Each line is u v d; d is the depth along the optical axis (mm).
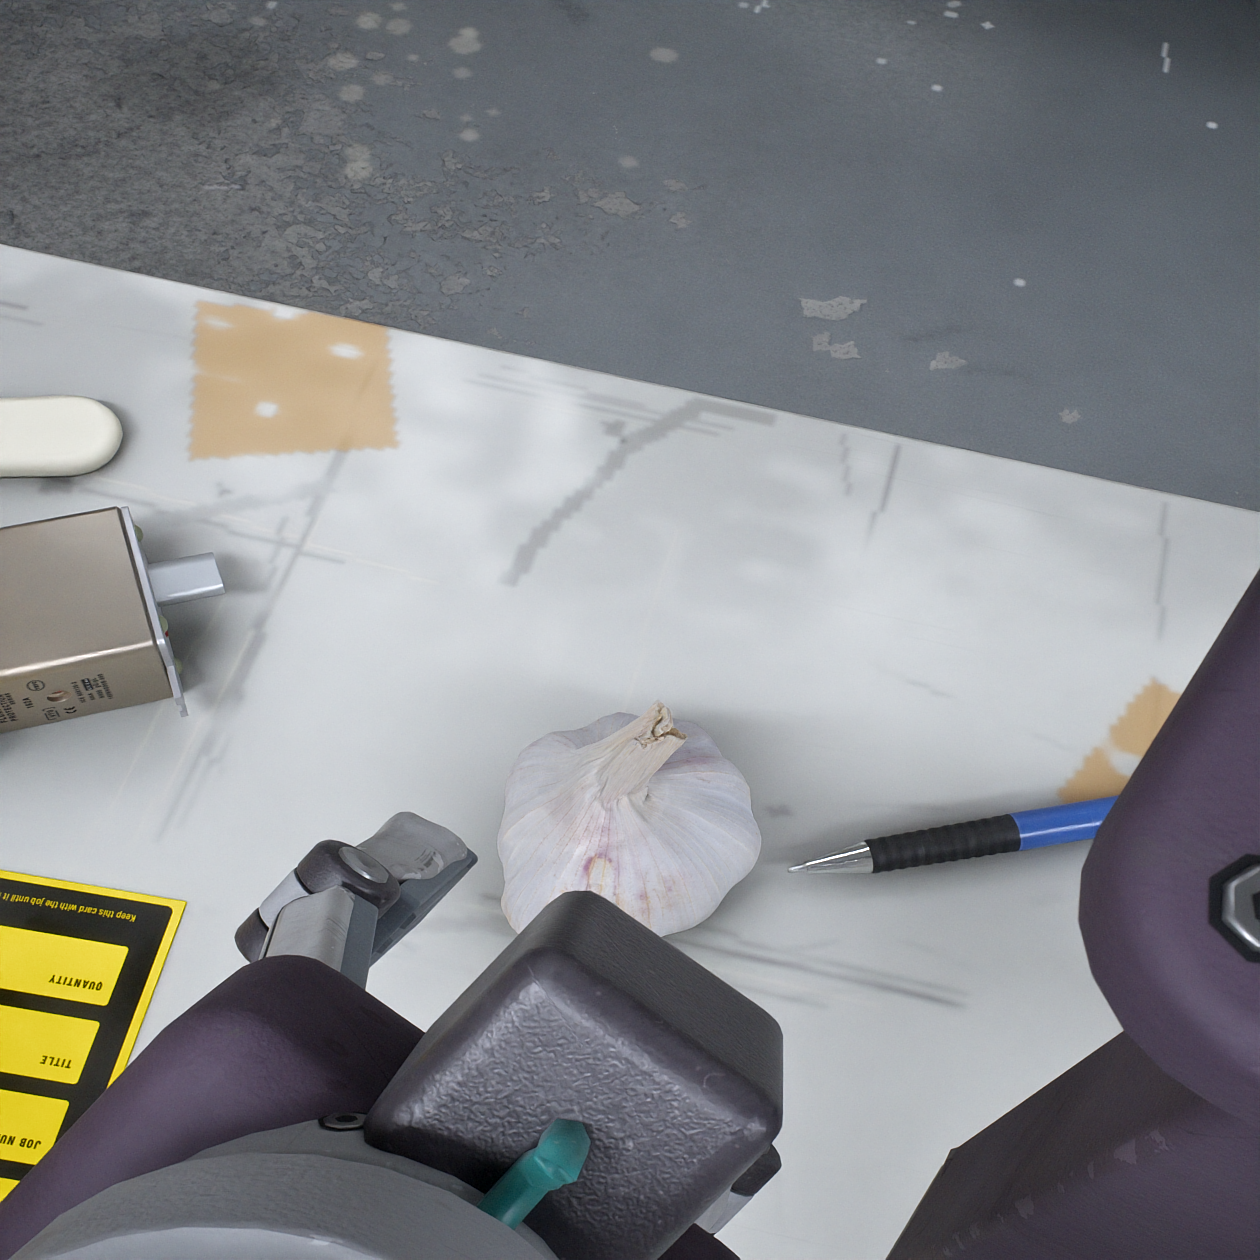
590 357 1490
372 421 455
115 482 438
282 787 397
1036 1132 177
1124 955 70
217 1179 110
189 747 400
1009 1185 172
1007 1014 380
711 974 143
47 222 1526
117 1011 365
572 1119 121
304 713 407
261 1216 103
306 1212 105
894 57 1730
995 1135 202
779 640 428
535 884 353
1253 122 1718
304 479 443
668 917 353
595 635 425
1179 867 71
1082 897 75
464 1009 125
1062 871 400
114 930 375
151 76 1635
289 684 411
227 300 474
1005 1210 168
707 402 467
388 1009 150
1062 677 428
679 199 1601
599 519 444
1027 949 389
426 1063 123
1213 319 1570
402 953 377
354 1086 132
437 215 1566
